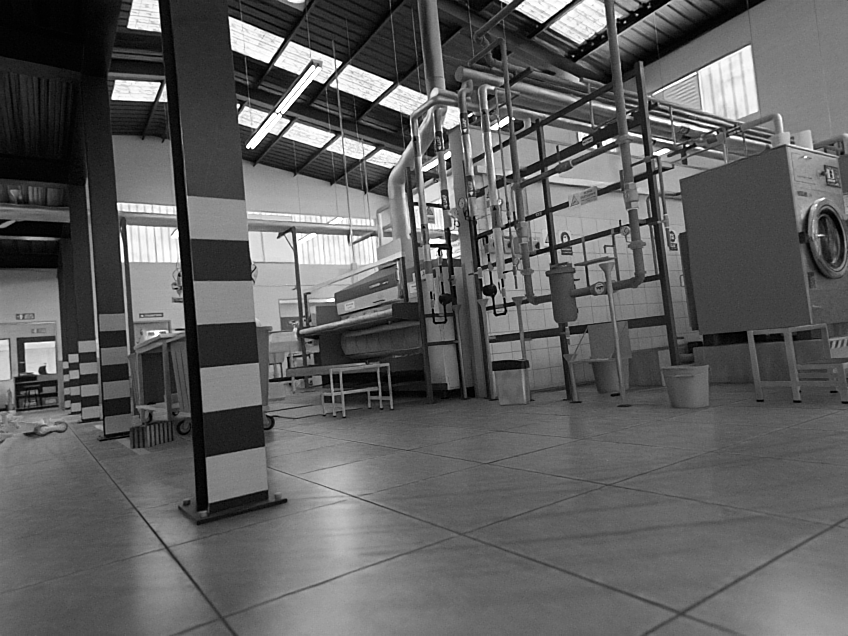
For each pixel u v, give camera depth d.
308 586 1.213
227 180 2.024
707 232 4.615
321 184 18.684
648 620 0.938
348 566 1.303
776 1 9.911
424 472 2.226
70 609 1.243
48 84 5.914
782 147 4.148
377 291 6.999
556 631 0.928
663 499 1.583
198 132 1.987
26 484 2.990
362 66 12.302
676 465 1.958
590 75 12.131
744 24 10.338
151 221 8.651
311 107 13.790
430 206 5.384
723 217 4.506
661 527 1.363
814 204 4.226
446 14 9.955
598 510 1.536
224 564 1.408
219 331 1.948
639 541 1.286
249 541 1.572
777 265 4.201
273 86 13.205
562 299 4.083
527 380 4.372
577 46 11.513
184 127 1.962
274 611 1.110
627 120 3.743
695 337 7.172
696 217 4.685
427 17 6.415
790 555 1.148
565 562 1.204
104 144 5.134
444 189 5.353
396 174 7.077
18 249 12.454
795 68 9.697
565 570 1.163
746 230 4.368
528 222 5.709
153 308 15.400
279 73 12.677
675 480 1.768
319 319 7.875
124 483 2.694
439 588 1.134
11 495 2.718
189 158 1.959
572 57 11.793
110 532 1.835
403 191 7.213
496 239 4.731
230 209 2.018
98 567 1.501
